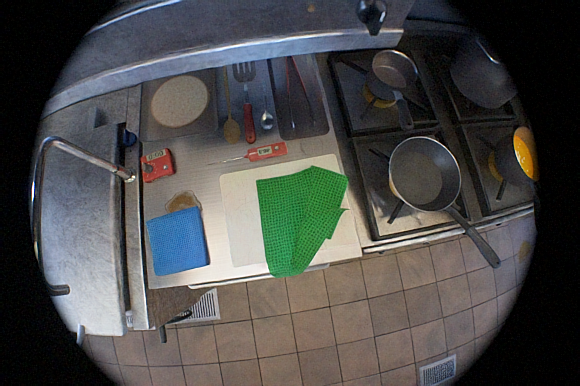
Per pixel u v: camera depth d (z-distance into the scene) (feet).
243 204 1.988
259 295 4.618
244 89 2.238
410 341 4.383
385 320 4.490
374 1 0.688
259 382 4.235
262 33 0.828
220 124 2.209
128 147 2.165
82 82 0.824
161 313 2.054
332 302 4.587
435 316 4.486
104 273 1.777
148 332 4.434
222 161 2.087
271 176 2.042
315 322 4.498
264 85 2.293
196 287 2.159
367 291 4.627
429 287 4.624
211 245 1.961
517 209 2.177
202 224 2.000
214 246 1.959
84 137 2.055
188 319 4.492
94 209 1.897
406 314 4.509
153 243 1.934
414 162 2.106
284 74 2.320
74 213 1.889
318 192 1.998
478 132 2.373
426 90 2.351
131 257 1.935
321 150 2.146
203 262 1.870
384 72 2.324
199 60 0.880
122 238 1.982
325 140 2.168
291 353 4.374
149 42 0.757
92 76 0.828
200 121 2.207
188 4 0.651
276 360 4.335
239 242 1.918
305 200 1.930
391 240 2.124
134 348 4.349
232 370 4.287
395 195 2.218
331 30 0.860
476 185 2.189
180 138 2.179
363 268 4.728
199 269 1.917
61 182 1.955
